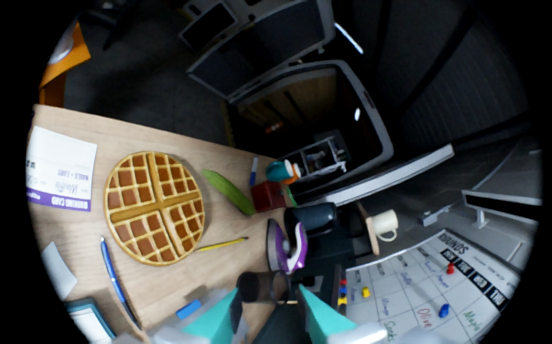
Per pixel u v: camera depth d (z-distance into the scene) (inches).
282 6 39.91
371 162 68.02
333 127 203.06
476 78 18.64
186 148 11.58
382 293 9.36
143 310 3.41
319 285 15.24
